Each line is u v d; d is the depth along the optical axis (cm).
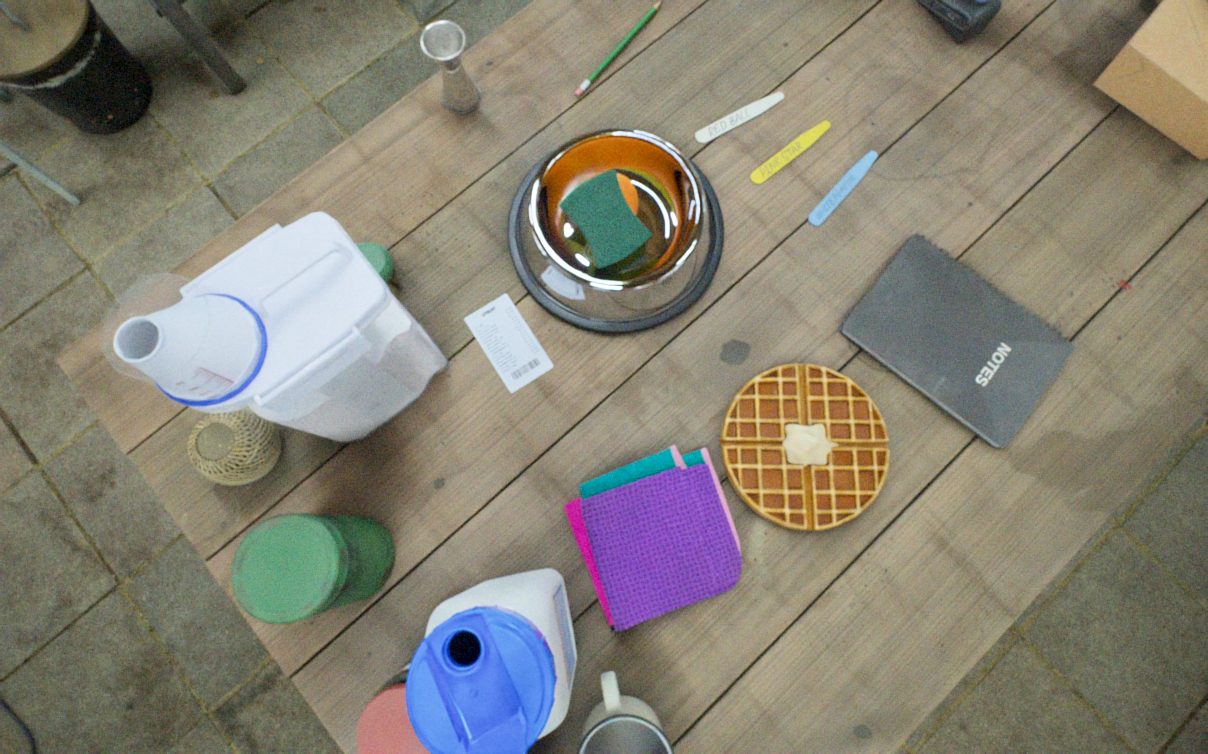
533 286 70.6
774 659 62.7
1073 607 139.7
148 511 144.4
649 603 61.8
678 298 69.8
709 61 78.4
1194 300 71.3
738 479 65.5
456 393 68.9
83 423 149.1
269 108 168.3
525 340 70.2
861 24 79.6
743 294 71.4
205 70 171.0
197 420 68.2
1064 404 68.6
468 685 40.0
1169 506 144.5
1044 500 66.2
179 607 139.7
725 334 70.4
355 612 63.8
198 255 72.6
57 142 166.0
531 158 75.4
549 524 65.7
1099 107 76.9
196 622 139.0
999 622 63.5
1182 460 147.0
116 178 163.6
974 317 69.6
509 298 71.4
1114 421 68.1
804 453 64.2
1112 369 69.4
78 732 134.0
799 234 73.1
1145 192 74.4
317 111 168.0
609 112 76.8
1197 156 75.1
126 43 173.0
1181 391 68.9
